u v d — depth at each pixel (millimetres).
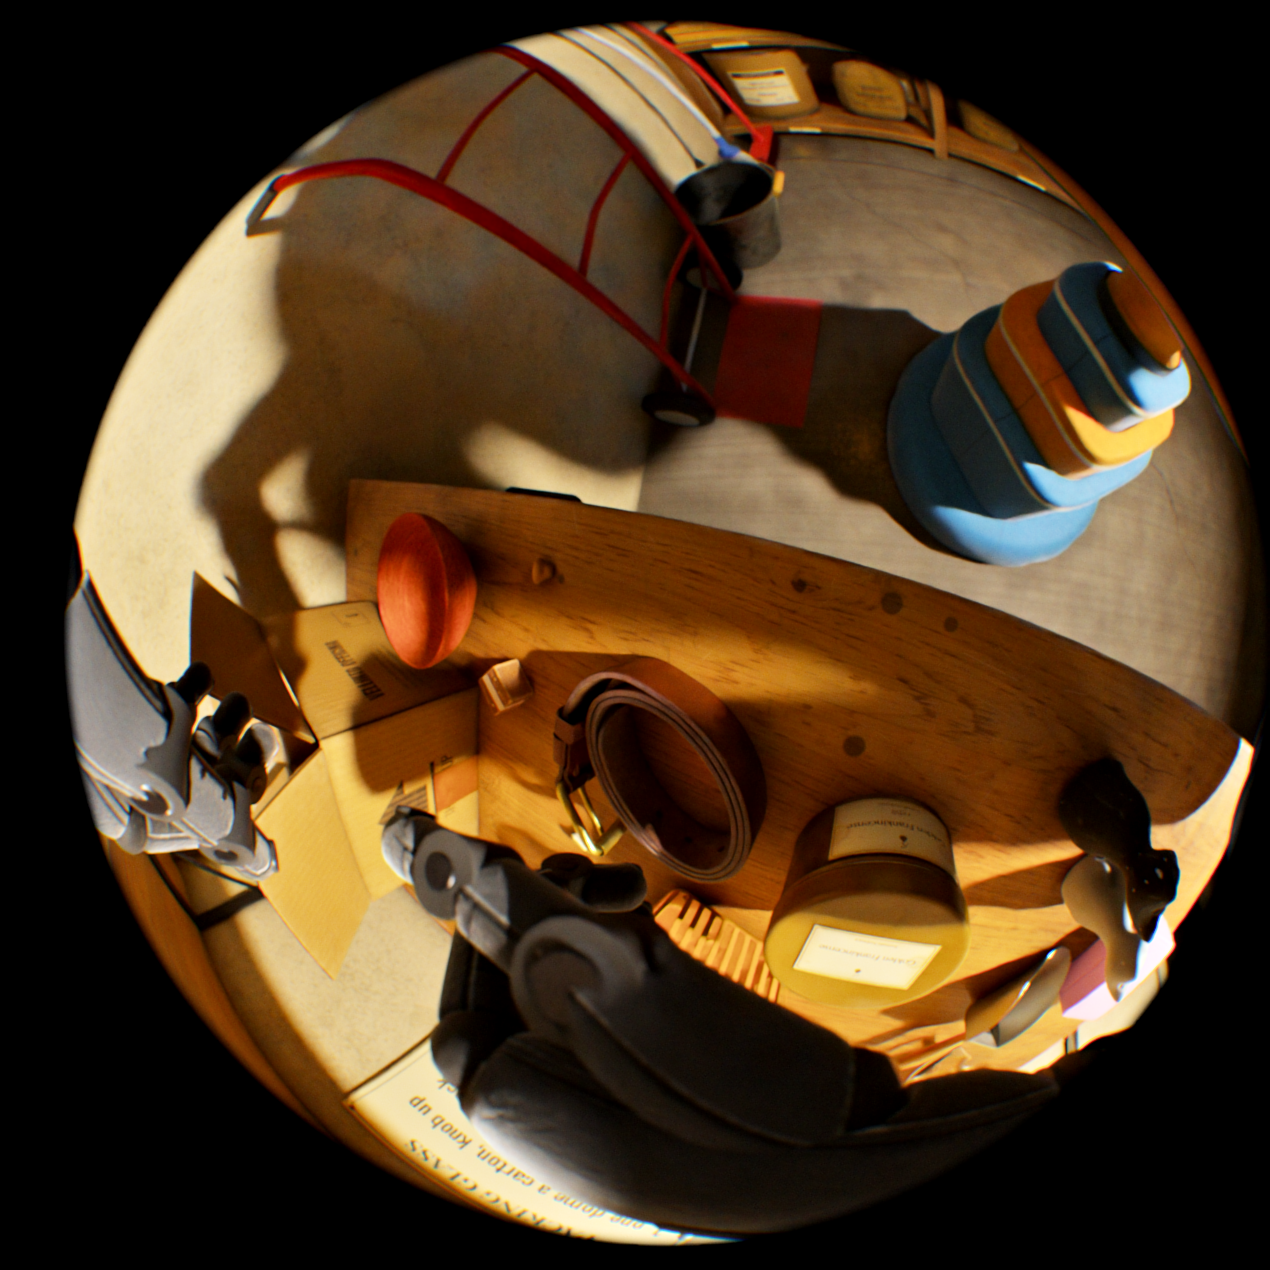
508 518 271
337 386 351
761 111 504
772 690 208
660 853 214
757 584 202
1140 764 108
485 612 299
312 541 403
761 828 225
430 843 63
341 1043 156
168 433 144
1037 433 350
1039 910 143
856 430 862
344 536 449
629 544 231
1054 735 140
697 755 235
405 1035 213
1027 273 483
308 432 342
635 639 240
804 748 205
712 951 206
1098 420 236
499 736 319
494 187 354
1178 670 474
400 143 155
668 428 1080
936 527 741
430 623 307
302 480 360
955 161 387
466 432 583
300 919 138
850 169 600
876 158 535
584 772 235
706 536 209
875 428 840
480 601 299
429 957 326
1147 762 105
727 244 736
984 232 496
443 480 579
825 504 937
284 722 165
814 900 136
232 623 198
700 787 239
